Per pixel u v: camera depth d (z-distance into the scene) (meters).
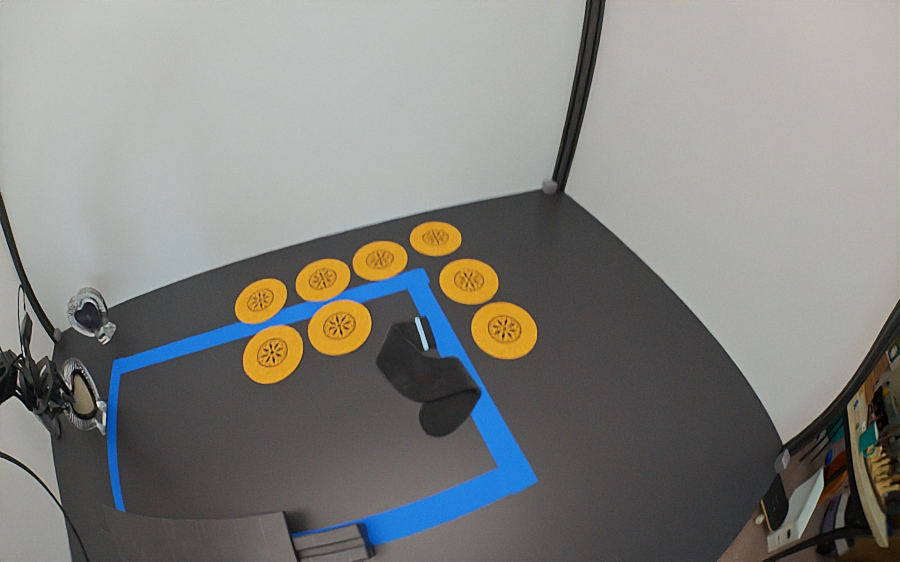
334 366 0.405
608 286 0.520
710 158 0.366
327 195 0.543
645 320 0.466
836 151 0.105
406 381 0.389
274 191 0.491
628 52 0.425
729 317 0.400
